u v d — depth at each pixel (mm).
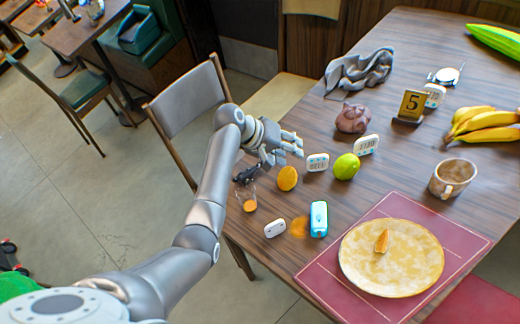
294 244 802
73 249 2235
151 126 2576
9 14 2893
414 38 971
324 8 1246
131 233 2100
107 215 2272
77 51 1924
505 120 704
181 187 2127
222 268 1716
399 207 742
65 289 240
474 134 737
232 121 567
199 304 1666
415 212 723
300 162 915
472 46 881
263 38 2004
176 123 1252
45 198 2654
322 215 760
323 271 737
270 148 666
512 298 825
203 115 2392
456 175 719
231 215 919
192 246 479
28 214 2635
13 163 3130
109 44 2474
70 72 3603
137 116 2671
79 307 215
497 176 700
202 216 518
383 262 692
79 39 1964
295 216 839
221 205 541
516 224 1304
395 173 791
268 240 835
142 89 2686
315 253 770
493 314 825
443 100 836
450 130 790
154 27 2161
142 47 2174
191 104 1233
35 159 3011
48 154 2967
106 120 2871
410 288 643
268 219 866
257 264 1649
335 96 980
